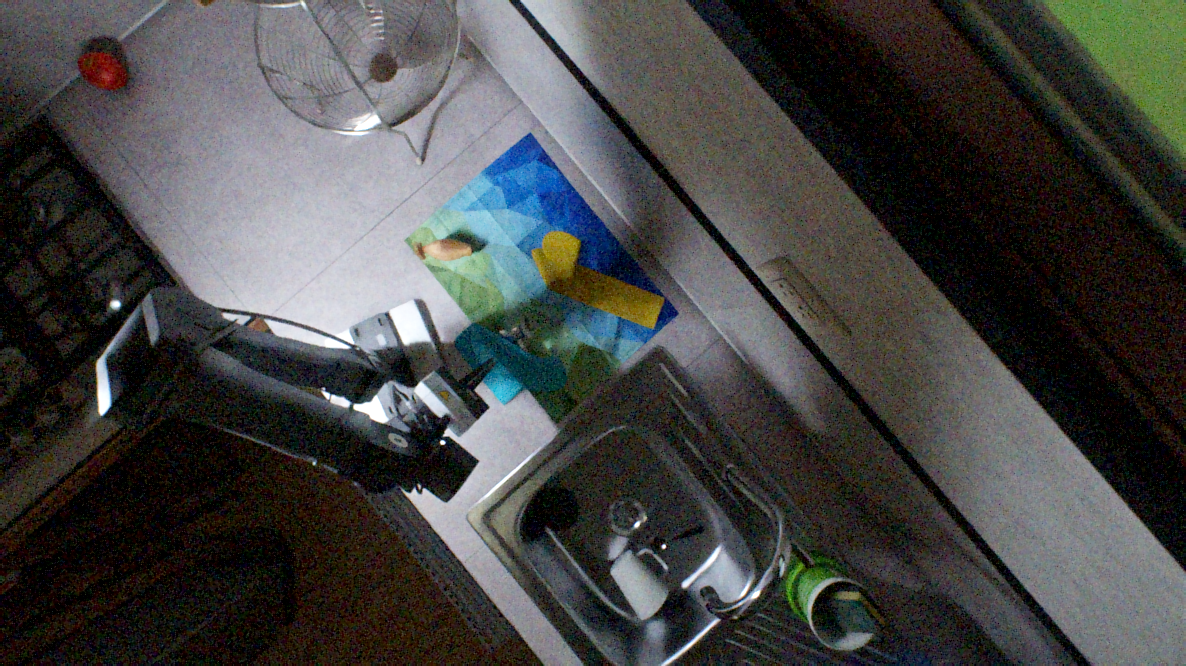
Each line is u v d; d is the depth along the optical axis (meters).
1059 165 0.224
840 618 0.707
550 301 0.792
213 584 1.444
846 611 0.691
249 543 1.651
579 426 0.780
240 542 1.651
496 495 0.776
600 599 0.883
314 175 0.803
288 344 0.522
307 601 1.642
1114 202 0.218
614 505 0.905
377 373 0.632
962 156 0.261
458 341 0.789
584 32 0.478
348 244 0.798
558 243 0.793
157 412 0.363
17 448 0.776
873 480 0.670
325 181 0.802
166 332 0.355
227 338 0.440
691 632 0.787
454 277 0.794
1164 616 0.356
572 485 0.902
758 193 0.417
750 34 0.290
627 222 0.796
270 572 1.509
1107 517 0.332
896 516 0.697
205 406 0.379
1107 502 0.322
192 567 1.648
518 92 0.807
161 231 0.800
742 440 0.779
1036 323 0.280
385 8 0.814
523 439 0.784
